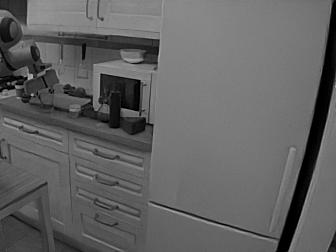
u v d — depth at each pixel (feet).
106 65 5.391
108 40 6.665
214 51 3.603
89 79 7.149
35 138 5.692
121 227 5.343
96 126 5.065
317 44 3.092
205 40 3.613
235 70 3.559
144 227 5.114
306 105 3.313
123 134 4.834
